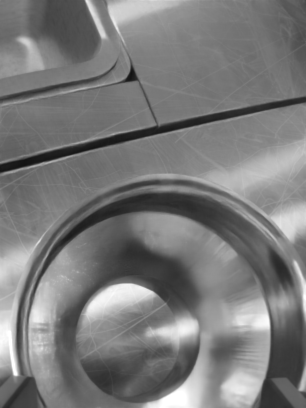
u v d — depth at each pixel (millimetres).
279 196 330
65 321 216
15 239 260
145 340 265
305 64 389
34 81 292
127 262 236
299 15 413
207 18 367
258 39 379
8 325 243
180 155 314
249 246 222
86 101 304
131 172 298
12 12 422
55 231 173
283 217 325
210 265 238
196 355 242
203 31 360
